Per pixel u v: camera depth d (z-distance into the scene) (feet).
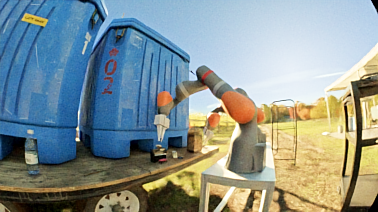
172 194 4.135
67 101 1.850
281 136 18.205
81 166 1.768
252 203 2.948
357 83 0.830
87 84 3.718
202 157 3.645
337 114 37.721
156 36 3.924
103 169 1.886
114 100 2.779
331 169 2.736
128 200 2.242
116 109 2.757
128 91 3.045
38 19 1.082
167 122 3.353
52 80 1.519
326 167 3.155
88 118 3.000
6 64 0.716
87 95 3.439
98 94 2.746
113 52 2.958
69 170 1.448
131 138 3.005
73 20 1.723
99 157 2.578
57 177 1.089
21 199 0.397
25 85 1.086
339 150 4.083
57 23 1.450
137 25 3.279
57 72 1.593
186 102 5.032
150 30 3.697
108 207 1.804
